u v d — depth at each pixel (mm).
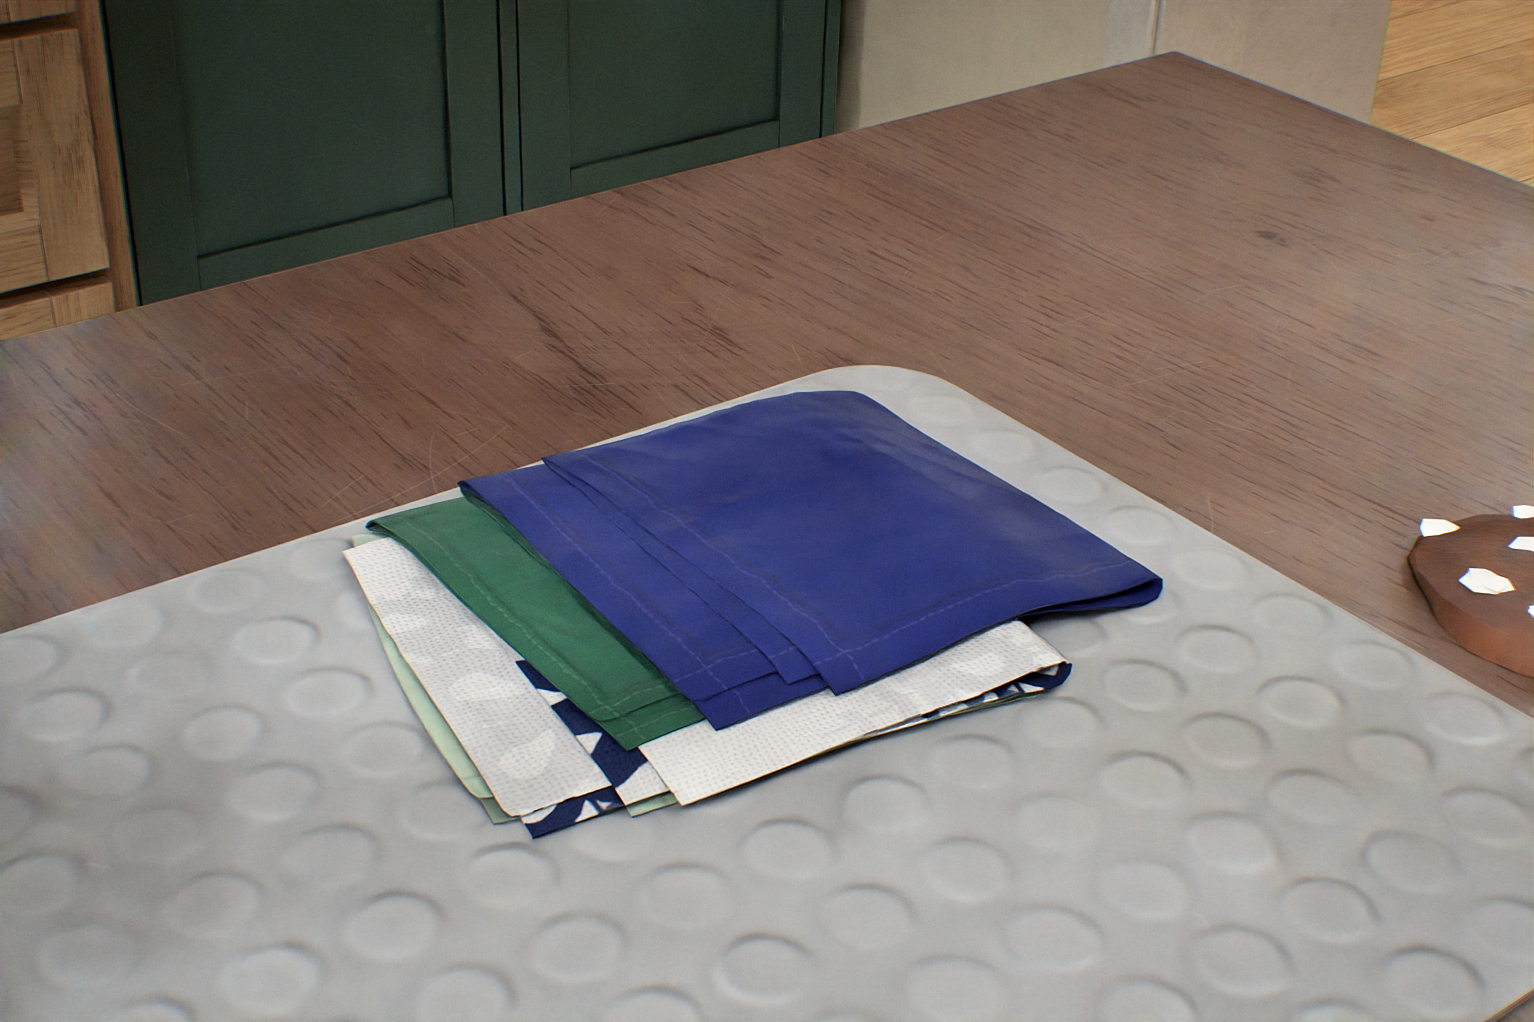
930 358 662
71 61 1632
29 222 1667
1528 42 3358
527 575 524
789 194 770
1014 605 513
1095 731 495
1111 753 488
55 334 657
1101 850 459
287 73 1991
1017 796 473
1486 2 3530
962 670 498
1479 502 596
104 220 1724
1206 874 453
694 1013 413
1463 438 628
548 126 2186
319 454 598
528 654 496
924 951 430
